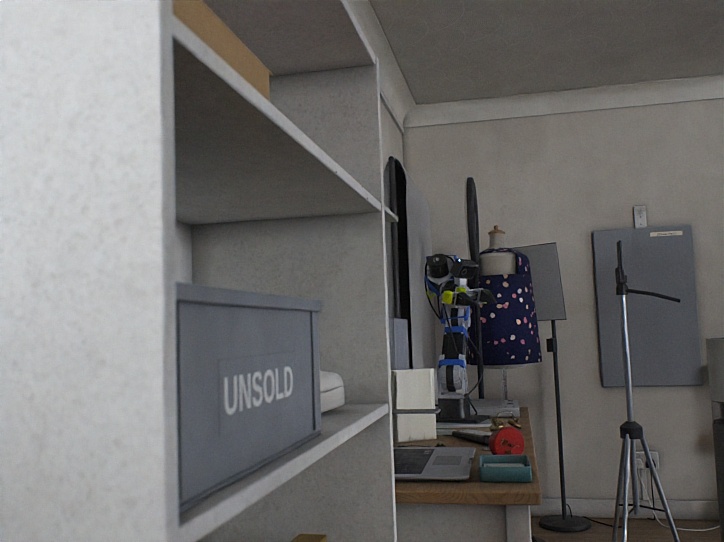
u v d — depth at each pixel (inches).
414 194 129.55
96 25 18.48
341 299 48.32
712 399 86.46
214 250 50.53
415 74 140.24
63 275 18.13
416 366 121.30
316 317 33.58
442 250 159.20
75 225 18.16
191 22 23.99
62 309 18.06
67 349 17.94
